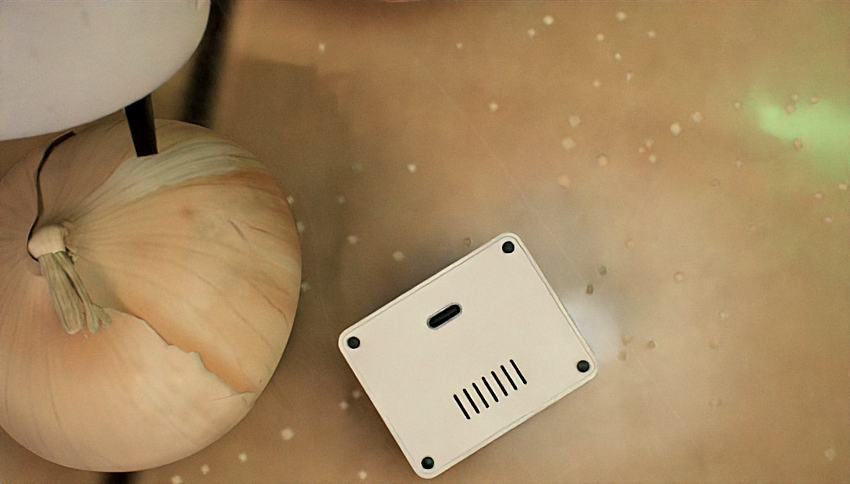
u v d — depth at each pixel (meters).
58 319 0.389
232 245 0.395
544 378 0.422
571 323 0.424
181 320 0.388
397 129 0.458
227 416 0.400
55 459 0.408
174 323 0.387
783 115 0.458
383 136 0.458
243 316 0.394
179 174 0.400
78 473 0.448
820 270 0.453
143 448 0.397
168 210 0.394
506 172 0.457
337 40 0.461
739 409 0.449
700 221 0.455
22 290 0.392
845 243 0.454
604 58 0.460
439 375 0.422
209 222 0.395
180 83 0.460
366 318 0.424
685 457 0.448
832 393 0.449
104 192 0.398
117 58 0.319
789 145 0.457
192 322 0.388
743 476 0.447
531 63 0.460
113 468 0.404
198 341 0.389
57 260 0.383
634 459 0.448
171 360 0.387
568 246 0.454
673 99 0.459
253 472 0.448
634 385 0.450
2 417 0.407
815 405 0.449
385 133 0.458
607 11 0.462
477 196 0.456
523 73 0.460
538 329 0.423
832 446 0.448
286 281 0.404
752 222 0.455
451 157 0.457
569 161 0.457
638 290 0.453
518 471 0.448
